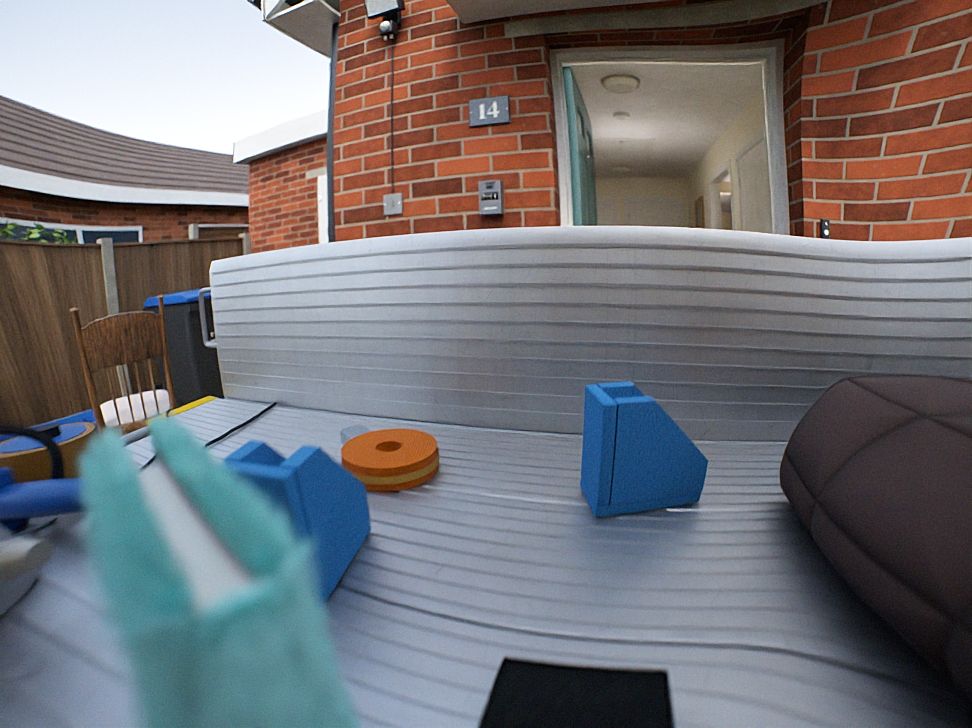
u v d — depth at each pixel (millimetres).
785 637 181
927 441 189
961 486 165
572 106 1646
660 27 1209
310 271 583
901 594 156
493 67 1447
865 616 187
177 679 57
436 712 164
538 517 346
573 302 481
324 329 596
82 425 383
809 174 1169
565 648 204
